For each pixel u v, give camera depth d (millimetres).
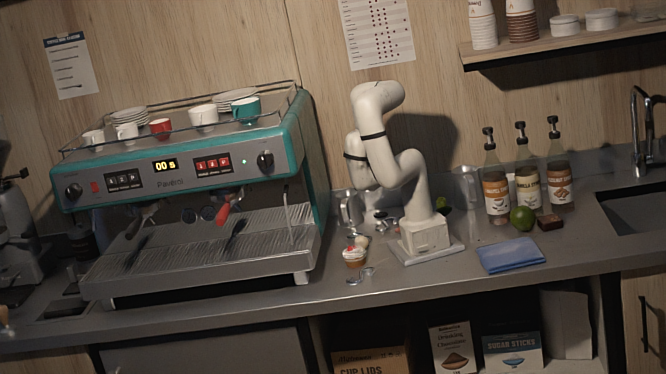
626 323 2229
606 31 2392
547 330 2466
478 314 2841
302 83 2727
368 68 2694
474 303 2921
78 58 2754
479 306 2893
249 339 2340
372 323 2587
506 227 2473
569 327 2427
